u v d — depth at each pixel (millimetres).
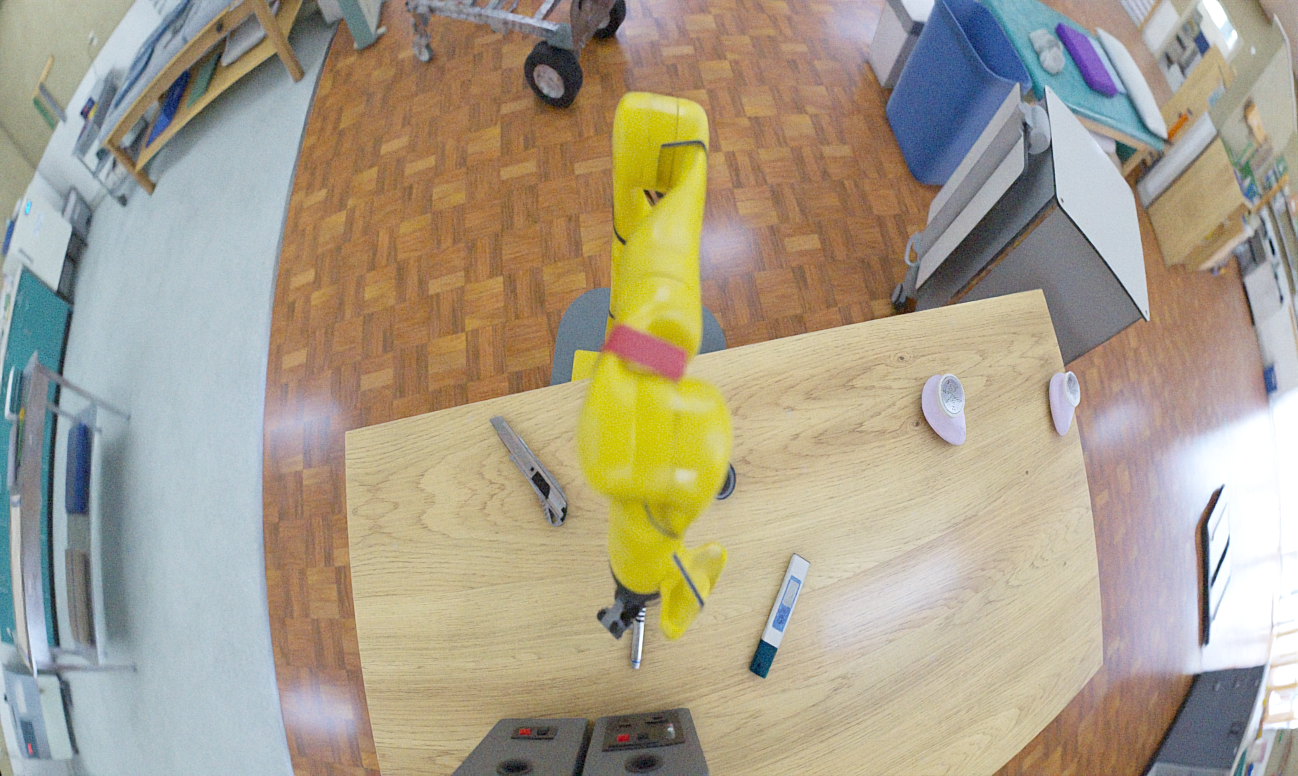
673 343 332
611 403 276
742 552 633
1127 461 1469
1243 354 1836
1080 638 586
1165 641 1202
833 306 1573
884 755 555
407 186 1647
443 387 1453
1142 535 1370
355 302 1518
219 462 1328
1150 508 1406
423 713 553
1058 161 736
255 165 1699
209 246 1579
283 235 1587
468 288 1541
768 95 1812
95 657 707
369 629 577
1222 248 1410
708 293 1564
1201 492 1427
